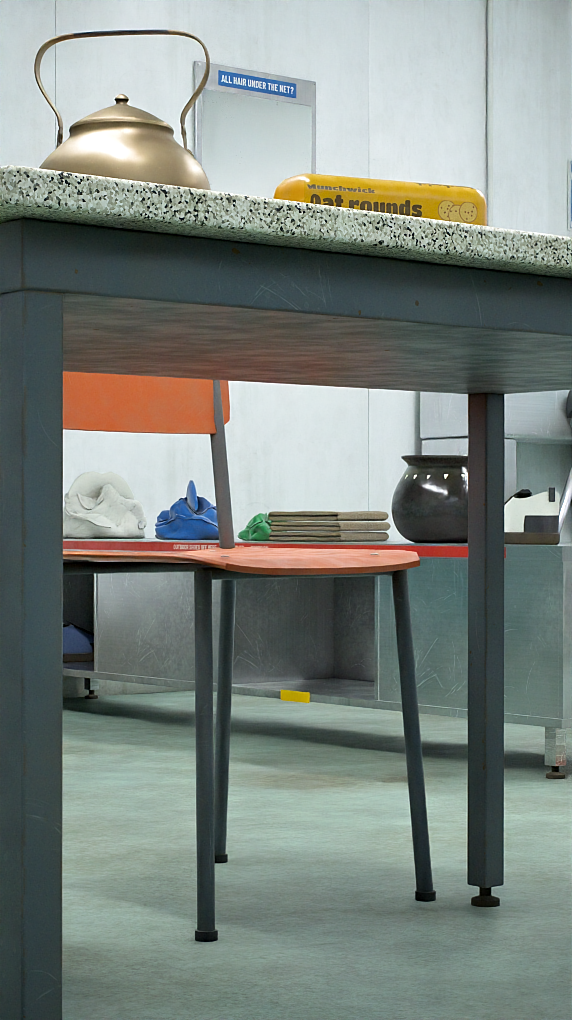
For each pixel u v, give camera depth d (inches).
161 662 195.10
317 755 171.77
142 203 58.35
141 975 88.21
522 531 162.52
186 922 99.94
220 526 115.94
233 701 223.39
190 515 199.28
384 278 66.56
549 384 97.41
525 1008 82.28
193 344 75.81
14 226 58.27
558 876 113.08
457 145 265.11
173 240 61.23
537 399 257.25
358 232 63.50
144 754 172.27
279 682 190.28
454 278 68.54
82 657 217.62
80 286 59.14
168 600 194.26
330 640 195.27
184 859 118.65
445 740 183.72
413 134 260.23
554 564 155.84
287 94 246.43
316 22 250.12
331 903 105.01
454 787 151.11
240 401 242.61
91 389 110.98
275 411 245.96
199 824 95.91
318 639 194.33
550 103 276.08
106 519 211.19
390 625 170.12
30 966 58.14
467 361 83.60
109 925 99.15
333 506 251.70
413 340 73.99
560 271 70.34
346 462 253.04
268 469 245.27
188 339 73.74
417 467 172.32
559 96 277.19
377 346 76.55
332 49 251.73
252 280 63.12
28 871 58.11
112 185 57.70
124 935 96.76
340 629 194.78
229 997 84.15
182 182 80.48
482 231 66.89
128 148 80.01
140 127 81.14
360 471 254.49
